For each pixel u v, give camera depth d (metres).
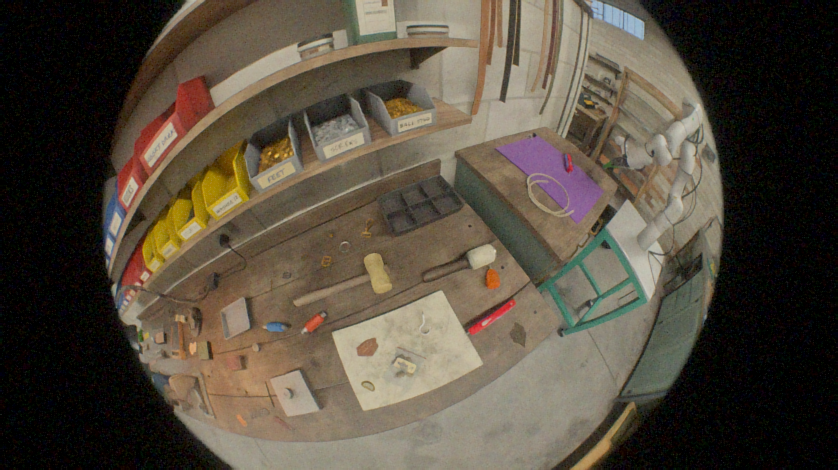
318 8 0.215
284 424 0.220
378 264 0.500
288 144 0.348
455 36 0.392
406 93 0.439
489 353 0.373
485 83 0.555
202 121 0.152
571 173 0.625
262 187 0.297
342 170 0.569
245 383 0.277
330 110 0.406
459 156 0.709
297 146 0.337
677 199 0.226
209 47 0.125
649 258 0.417
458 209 0.623
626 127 1.325
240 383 0.270
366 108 0.441
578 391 0.628
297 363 0.360
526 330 0.393
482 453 0.501
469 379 0.338
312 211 0.591
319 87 0.365
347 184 0.614
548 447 0.364
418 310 0.442
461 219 0.624
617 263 1.198
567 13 0.339
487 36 0.386
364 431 0.252
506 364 0.347
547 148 0.732
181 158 0.234
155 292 0.149
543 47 0.453
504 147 0.727
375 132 0.394
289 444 0.465
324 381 0.337
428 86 0.493
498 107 0.662
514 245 0.625
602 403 0.431
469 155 0.702
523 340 0.376
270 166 0.306
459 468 0.429
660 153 0.220
